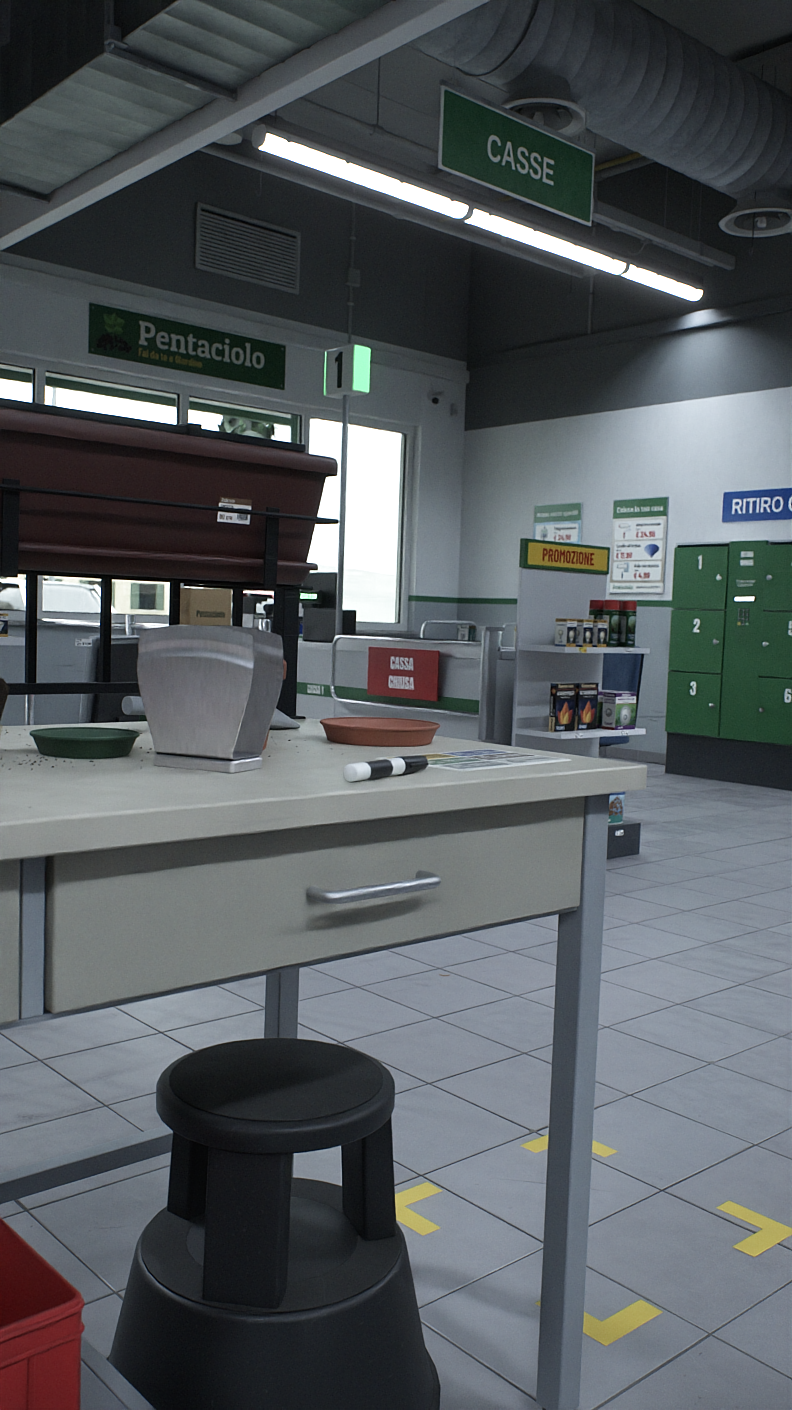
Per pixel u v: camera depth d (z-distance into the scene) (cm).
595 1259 184.3
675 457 853.9
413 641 521.1
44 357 764.7
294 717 186.9
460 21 517.4
